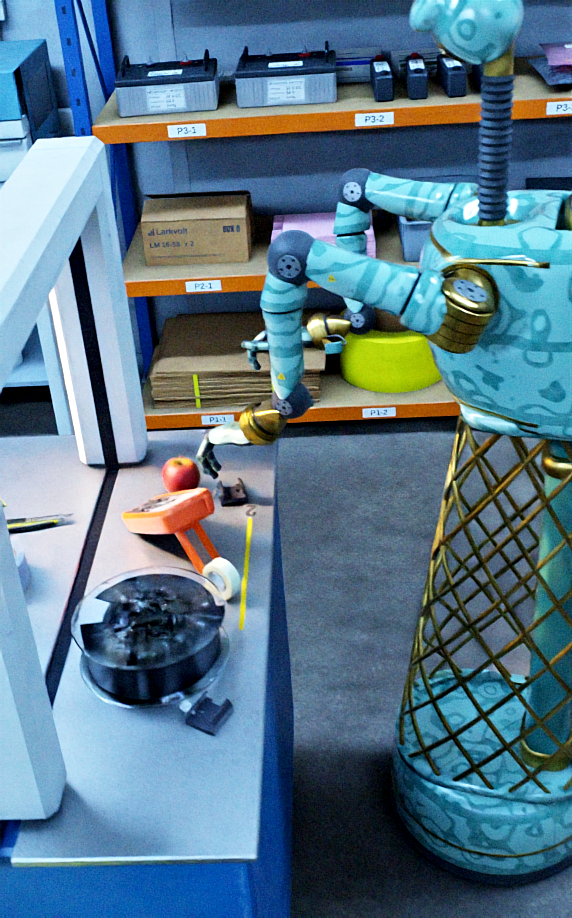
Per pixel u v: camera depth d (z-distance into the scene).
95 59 3.101
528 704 1.813
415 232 3.013
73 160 1.484
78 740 1.297
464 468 1.647
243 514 1.675
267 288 1.441
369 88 2.996
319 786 2.206
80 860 1.153
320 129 2.842
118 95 2.884
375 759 2.256
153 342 3.715
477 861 1.958
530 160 3.383
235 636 1.436
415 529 2.930
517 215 1.548
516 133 3.340
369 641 2.564
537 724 1.824
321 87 2.869
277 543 1.893
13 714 1.102
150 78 2.861
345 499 3.075
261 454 1.821
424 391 3.330
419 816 1.999
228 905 1.218
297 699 2.419
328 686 2.447
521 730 2.015
